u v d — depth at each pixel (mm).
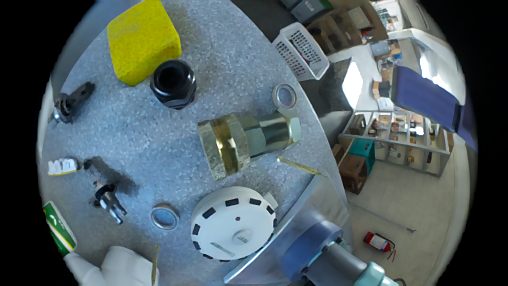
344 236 430
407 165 898
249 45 127
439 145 492
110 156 81
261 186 170
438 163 466
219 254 123
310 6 764
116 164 86
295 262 176
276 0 889
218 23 103
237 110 139
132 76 66
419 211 500
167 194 119
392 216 754
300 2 826
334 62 1468
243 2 765
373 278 77
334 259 158
